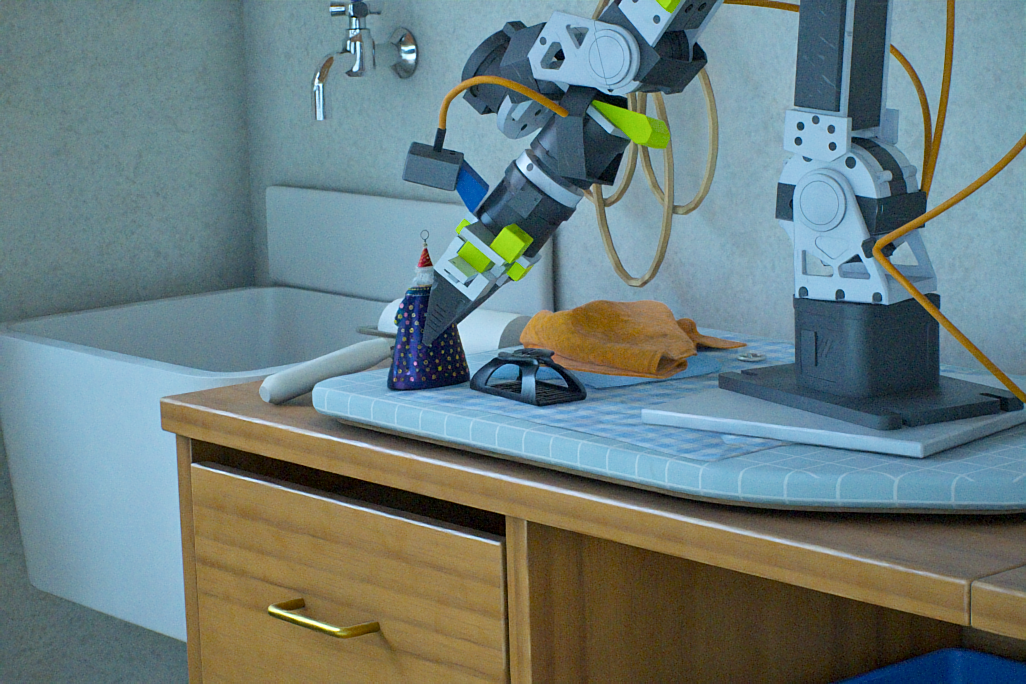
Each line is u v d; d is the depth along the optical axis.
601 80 2.015
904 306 1.919
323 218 2.916
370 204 2.848
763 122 2.418
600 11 2.498
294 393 2.251
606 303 2.224
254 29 3.011
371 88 2.859
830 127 1.908
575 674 2.013
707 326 2.509
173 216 2.995
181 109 2.987
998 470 1.769
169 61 2.970
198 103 3.000
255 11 3.005
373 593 2.119
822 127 1.912
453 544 2.031
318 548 2.169
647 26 1.995
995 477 1.753
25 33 2.851
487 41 2.095
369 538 2.113
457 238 2.052
